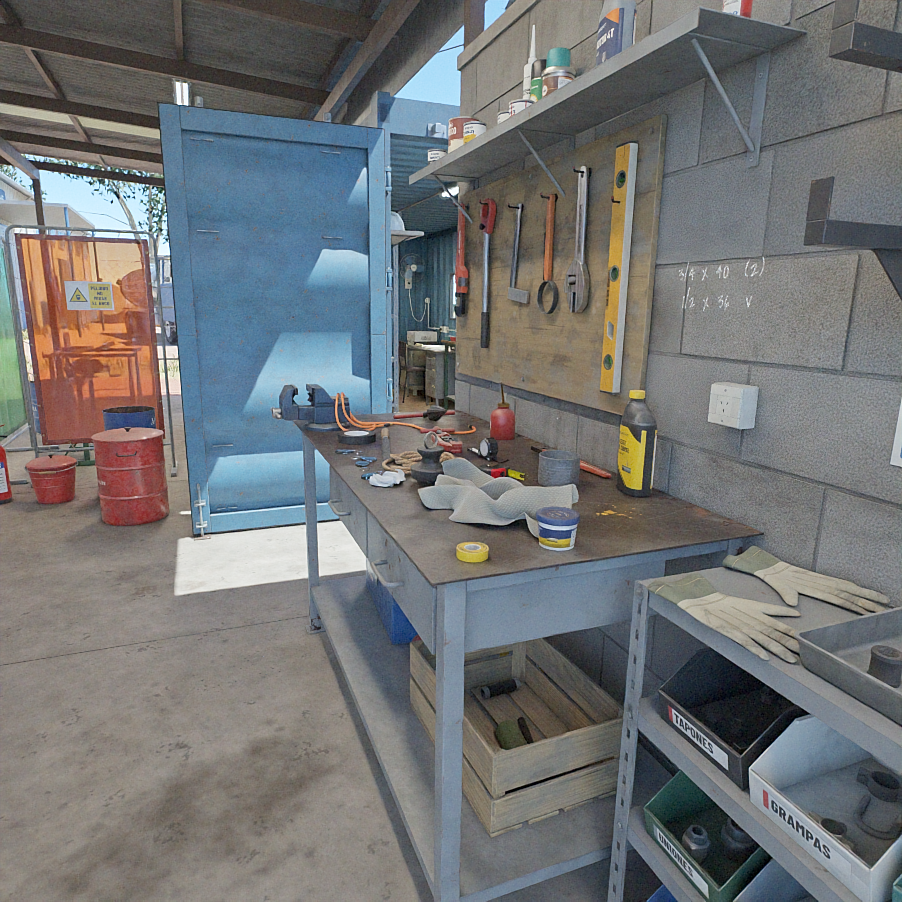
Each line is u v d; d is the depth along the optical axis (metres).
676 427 1.473
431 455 1.534
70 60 4.577
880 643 0.910
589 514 1.347
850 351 1.067
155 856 1.533
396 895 1.440
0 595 2.880
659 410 1.524
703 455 1.399
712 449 1.374
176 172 3.210
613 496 1.479
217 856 1.536
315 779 1.789
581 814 1.421
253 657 2.403
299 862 1.522
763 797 0.904
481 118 2.308
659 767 1.571
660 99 1.446
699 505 1.421
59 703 2.112
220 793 1.733
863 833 0.876
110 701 2.126
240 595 2.913
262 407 3.619
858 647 0.895
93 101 5.487
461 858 1.304
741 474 1.303
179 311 3.351
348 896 1.436
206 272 3.363
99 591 2.933
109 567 3.200
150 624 2.639
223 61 4.395
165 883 1.462
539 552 1.134
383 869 1.506
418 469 1.544
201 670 2.313
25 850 1.545
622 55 1.191
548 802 1.401
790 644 0.891
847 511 1.093
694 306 1.391
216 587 2.991
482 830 1.374
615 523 1.293
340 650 2.083
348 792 1.743
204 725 2.012
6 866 1.501
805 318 1.140
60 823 1.626
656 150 1.442
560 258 1.847
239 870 1.498
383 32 3.146
